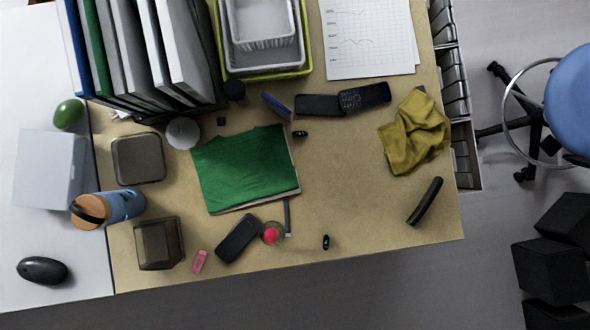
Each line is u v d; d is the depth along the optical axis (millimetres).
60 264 1091
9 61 1116
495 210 2006
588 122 1414
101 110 1109
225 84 924
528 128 2013
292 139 1107
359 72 1105
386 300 2000
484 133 1913
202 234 1104
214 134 1108
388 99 1095
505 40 2019
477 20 2021
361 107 1086
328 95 1096
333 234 1103
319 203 1105
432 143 1073
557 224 1857
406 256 2003
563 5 2022
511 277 2001
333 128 1108
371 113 1108
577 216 1785
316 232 1103
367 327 1998
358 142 1107
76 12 771
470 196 2008
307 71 1040
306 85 1110
